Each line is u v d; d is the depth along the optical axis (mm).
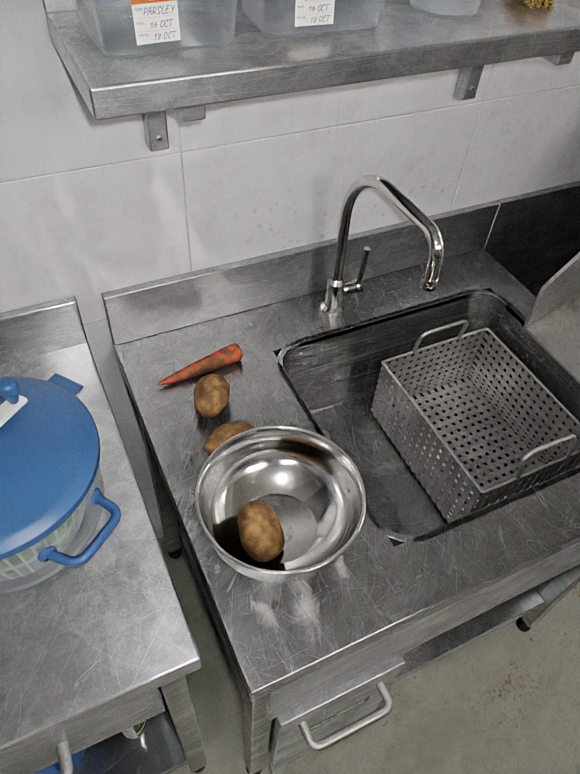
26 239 957
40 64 794
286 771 1449
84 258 1026
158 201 1010
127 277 1091
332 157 1099
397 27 784
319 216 1185
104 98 628
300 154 1065
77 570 838
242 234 1134
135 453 1464
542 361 1272
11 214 918
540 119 1257
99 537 735
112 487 928
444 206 1318
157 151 947
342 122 1056
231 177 1038
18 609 799
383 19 801
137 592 823
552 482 1017
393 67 748
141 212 1011
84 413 797
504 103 1184
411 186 1234
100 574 836
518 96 1188
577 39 842
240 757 1462
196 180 1013
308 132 1040
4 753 708
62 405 796
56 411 786
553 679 1624
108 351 1196
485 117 1189
